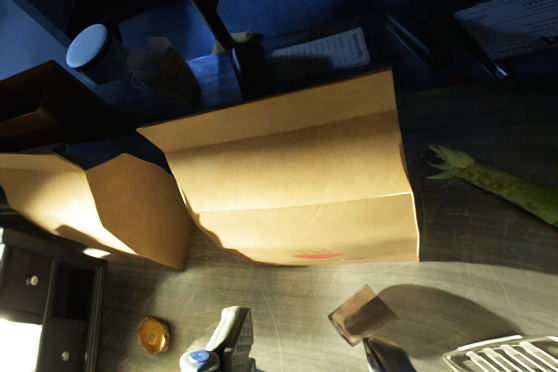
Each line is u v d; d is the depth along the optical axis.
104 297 0.620
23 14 4.474
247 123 0.293
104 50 1.953
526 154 0.401
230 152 0.325
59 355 0.532
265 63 0.933
